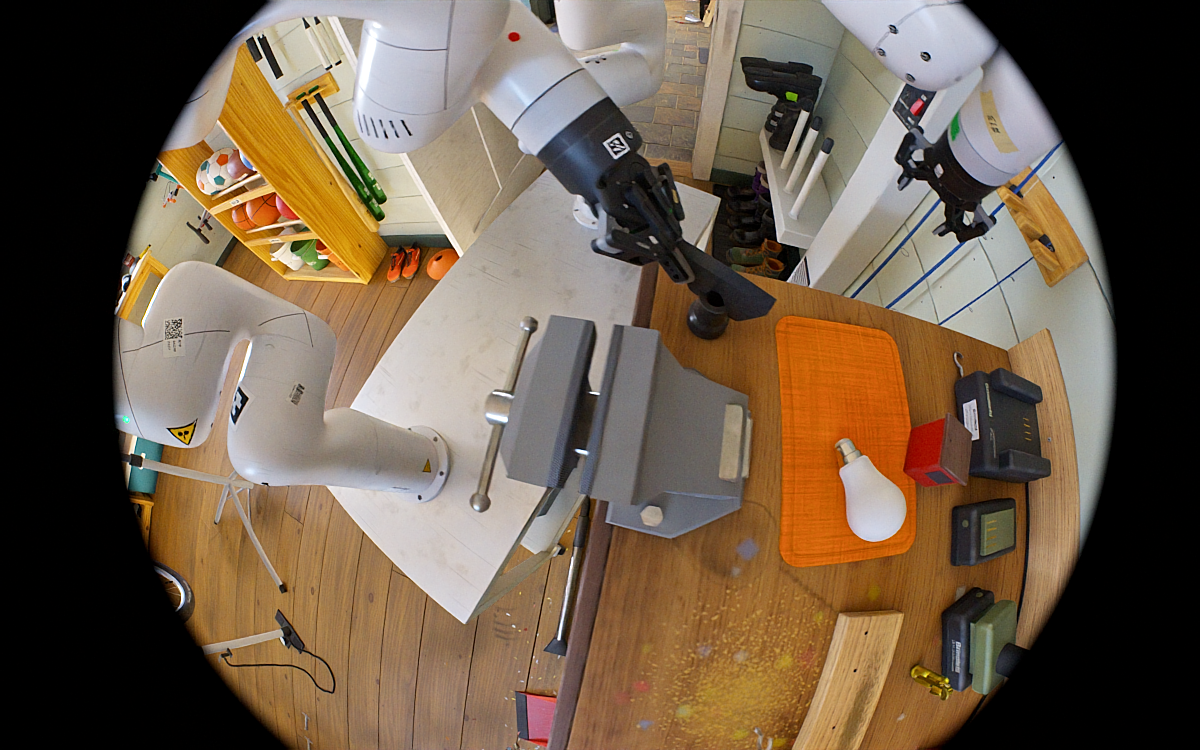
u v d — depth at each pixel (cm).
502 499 43.7
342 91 70.7
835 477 27.6
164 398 9.7
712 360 33.1
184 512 97.8
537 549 86.0
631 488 16.8
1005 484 24.5
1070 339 19.4
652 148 185.4
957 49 7.0
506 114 18.6
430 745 68.5
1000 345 34.5
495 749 70.9
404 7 6.7
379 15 6.5
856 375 31.4
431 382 50.7
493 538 41.5
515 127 19.5
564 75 16.8
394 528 41.7
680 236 28.9
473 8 8.5
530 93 17.0
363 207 122.2
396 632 89.9
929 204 52.9
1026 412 22.7
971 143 12.9
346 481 27.5
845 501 26.6
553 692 83.5
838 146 96.7
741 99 120.8
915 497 25.7
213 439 119.7
